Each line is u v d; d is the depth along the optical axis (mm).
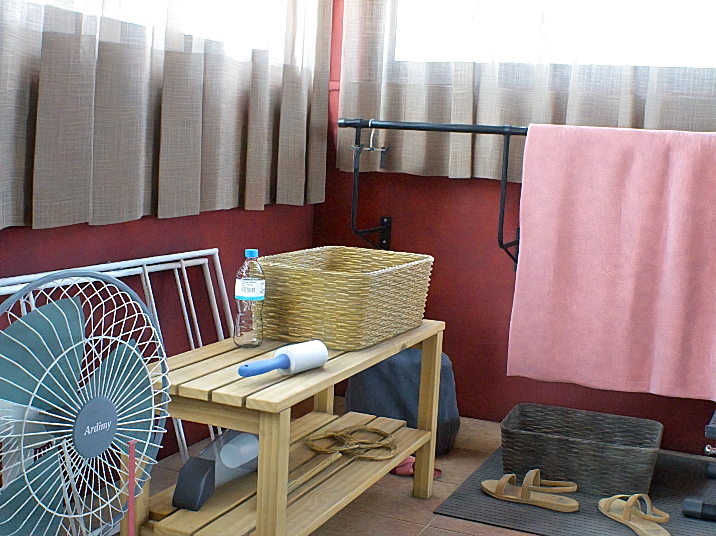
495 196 3072
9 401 1237
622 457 2461
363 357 1982
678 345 2593
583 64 2822
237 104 2707
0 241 1993
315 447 2212
